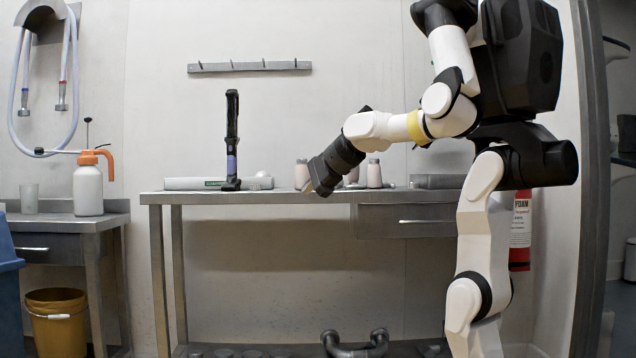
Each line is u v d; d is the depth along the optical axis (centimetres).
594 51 166.1
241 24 209.9
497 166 121.9
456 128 107.8
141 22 208.7
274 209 213.1
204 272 213.4
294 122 212.0
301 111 211.9
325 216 213.8
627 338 243.7
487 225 127.7
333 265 214.6
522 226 198.7
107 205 204.8
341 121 212.5
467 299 128.4
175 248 200.7
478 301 126.7
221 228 212.9
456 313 131.2
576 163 116.0
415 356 187.5
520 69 113.9
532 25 110.6
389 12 211.2
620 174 192.6
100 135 210.1
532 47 111.9
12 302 137.1
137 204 211.6
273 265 214.0
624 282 375.8
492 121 126.2
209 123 211.1
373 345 202.7
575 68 175.3
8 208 203.6
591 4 166.7
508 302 134.2
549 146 114.8
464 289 129.2
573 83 178.1
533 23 111.1
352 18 210.9
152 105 210.2
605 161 169.0
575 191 180.6
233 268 213.6
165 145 211.0
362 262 214.9
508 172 122.1
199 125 211.1
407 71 212.3
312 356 191.4
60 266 211.7
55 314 176.5
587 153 170.1
